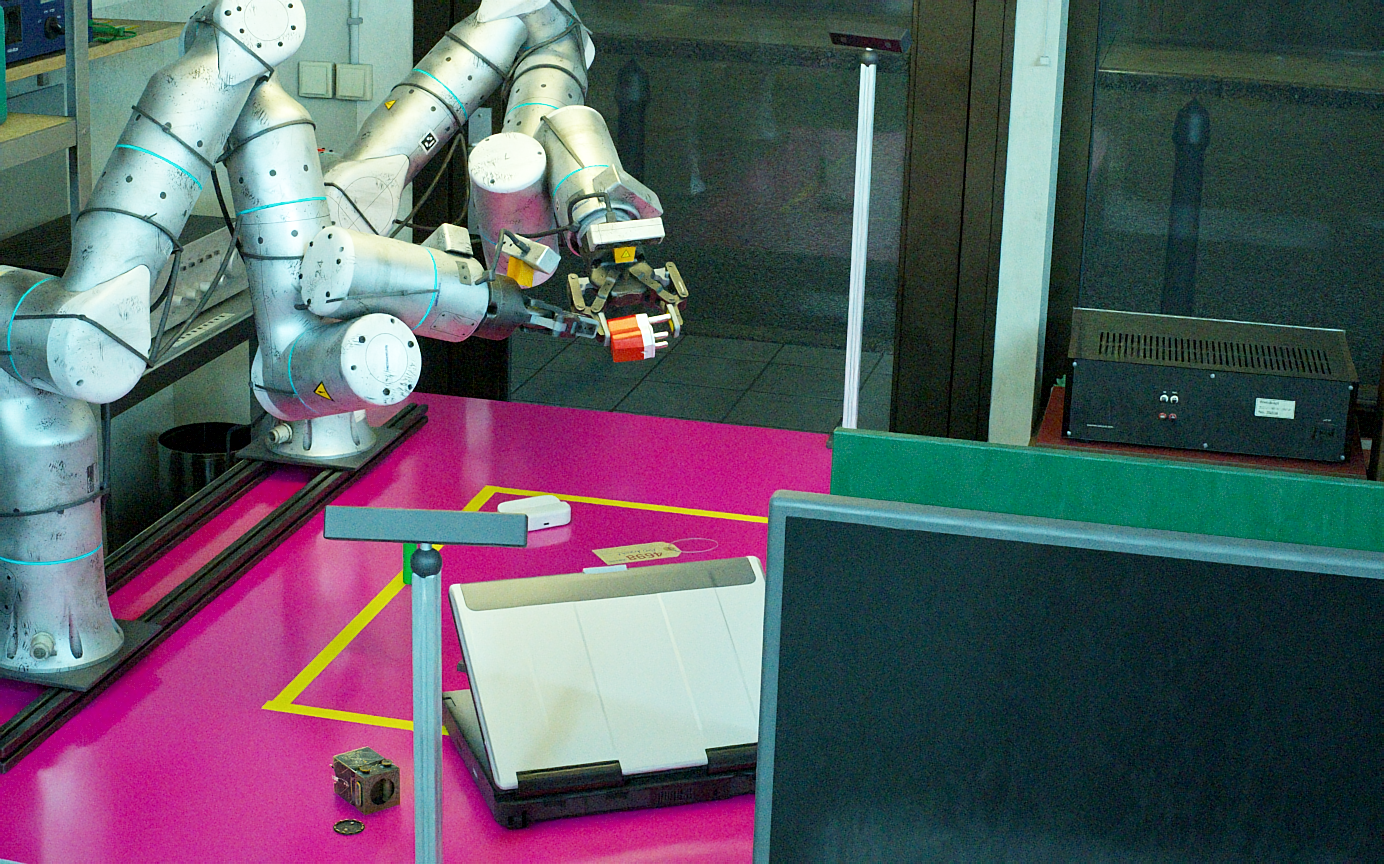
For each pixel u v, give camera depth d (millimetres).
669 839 2060
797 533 1301
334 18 3966
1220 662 1256
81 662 2297
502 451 3188
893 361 3879
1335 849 1267
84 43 2895
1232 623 1249
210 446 4166
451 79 2968
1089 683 1279
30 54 3138
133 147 2245
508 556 2776
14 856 1963
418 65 2993
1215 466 1415
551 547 2813
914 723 1313
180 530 2777
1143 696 1273
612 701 2149
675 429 3319
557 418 3353
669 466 3147
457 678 2405
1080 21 3829
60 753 2176
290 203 2367
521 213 2753
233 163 2377
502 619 2188
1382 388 3346
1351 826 1261
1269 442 3308
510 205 2737
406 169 2940
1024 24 3666
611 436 3275
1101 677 1277
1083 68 3848
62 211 3692
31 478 2241
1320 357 3393
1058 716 1289
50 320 2168
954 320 3825
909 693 1309
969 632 1290
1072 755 1293
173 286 2269
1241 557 1239
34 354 2177
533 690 2138
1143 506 1426
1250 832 1278
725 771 2136
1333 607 1232
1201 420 3322
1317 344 3466
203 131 2268
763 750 1343
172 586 2630
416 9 3910
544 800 2072
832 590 1304
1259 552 1237
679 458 3184
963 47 3703
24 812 2048
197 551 2748
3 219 3504
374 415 3335
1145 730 1278
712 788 2132
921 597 1292
